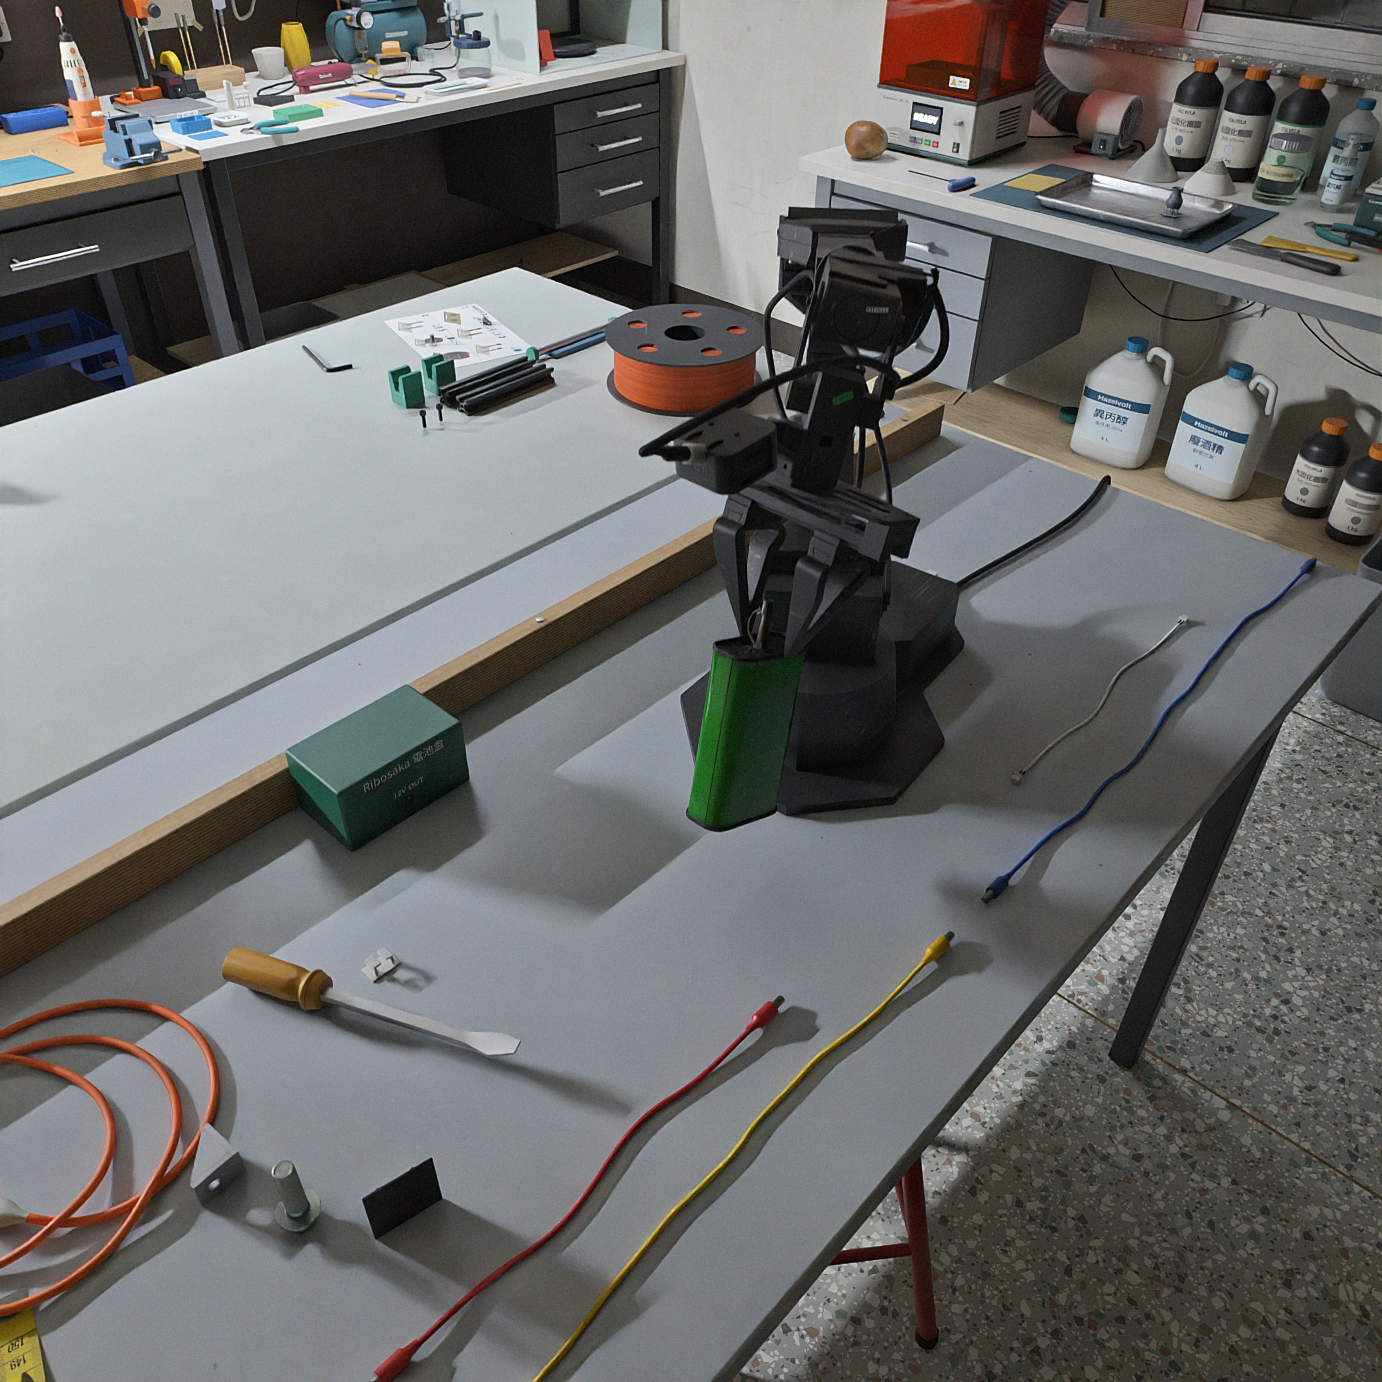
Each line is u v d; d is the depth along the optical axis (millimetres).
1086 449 2656
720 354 1406
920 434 1353
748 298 3543
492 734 955
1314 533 2419
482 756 933
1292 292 1935
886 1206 1455
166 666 1020
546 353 1553
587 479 1295
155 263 3062
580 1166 663
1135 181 2365
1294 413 2608
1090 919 809
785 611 880
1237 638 1074
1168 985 1514
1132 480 2589
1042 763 935
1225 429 2437
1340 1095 1585
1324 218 2186
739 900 819
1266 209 2226
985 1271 1393
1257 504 2511
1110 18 2531
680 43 3290
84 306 2978
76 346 2697
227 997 750
